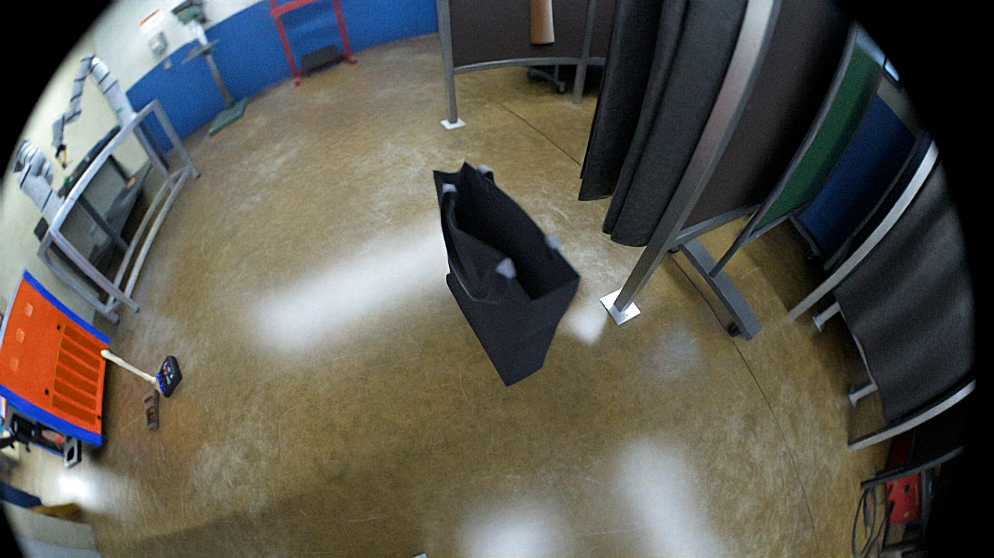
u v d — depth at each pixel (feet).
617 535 2.300
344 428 2.769
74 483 2.041
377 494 2.526
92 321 3.586
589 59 4.211
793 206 2.462
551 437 2.698
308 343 3.130
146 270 3.935
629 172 1.849
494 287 1.811
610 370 2.924
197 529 2.236
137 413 2.771
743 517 2.187
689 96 1.134
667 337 3.042
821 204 3.095
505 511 2.454
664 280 3.334
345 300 3.324
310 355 3.074
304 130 5.204
